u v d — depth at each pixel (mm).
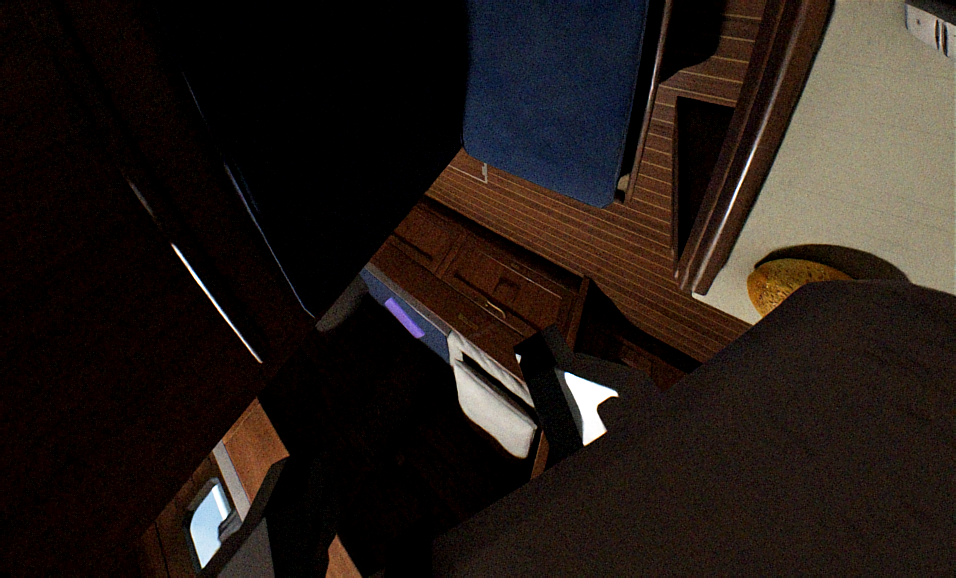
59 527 279
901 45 139
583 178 597
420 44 619
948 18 109
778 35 162
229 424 436
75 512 290
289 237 409
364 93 510
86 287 292
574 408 66
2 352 244
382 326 1719
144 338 338
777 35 163
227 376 429
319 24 424
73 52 242
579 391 64
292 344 527
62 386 279
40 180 261
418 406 1430
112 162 306
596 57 505
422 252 1545
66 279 279
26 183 254
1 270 243
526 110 623
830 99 163
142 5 289
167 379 361
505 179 1434
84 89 249
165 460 363
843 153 166
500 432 1008
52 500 274
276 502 59
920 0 124
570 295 1290
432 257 1517
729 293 235
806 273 183
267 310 435
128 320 324
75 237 284
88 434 297
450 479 1195
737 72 775
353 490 1166
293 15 387
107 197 304
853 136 161
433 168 717
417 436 1324
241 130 343
